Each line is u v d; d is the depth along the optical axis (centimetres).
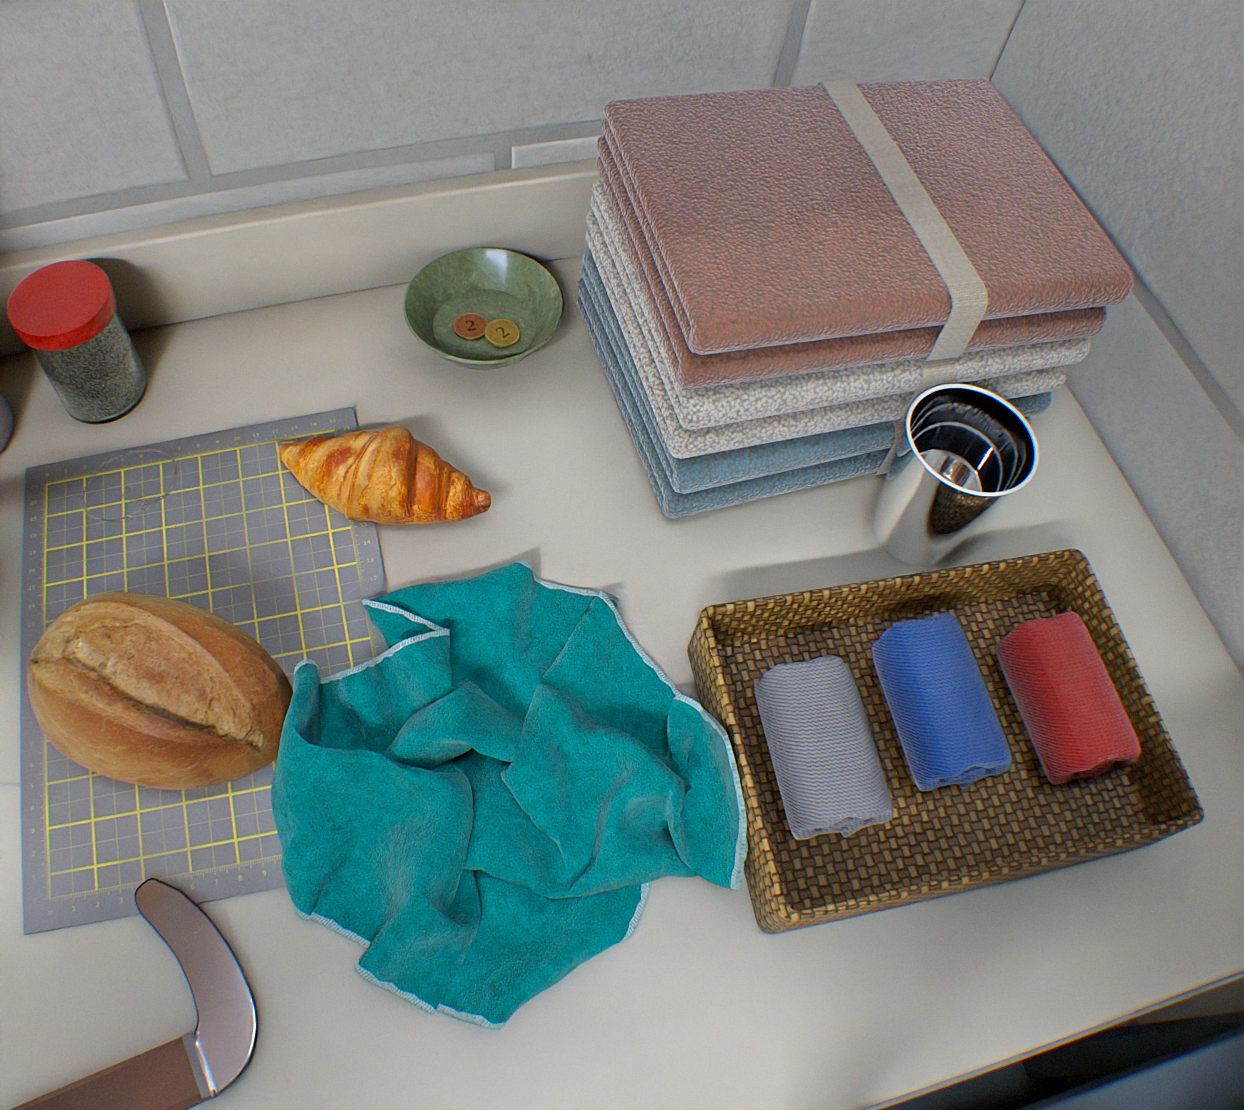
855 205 54.0
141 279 65.2
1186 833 51.9
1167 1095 51.6
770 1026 46.7
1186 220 55.5
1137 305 61.2
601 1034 46.3
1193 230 55.2
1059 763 49.8
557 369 68.2
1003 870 46.1
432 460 59.8
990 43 67.0
